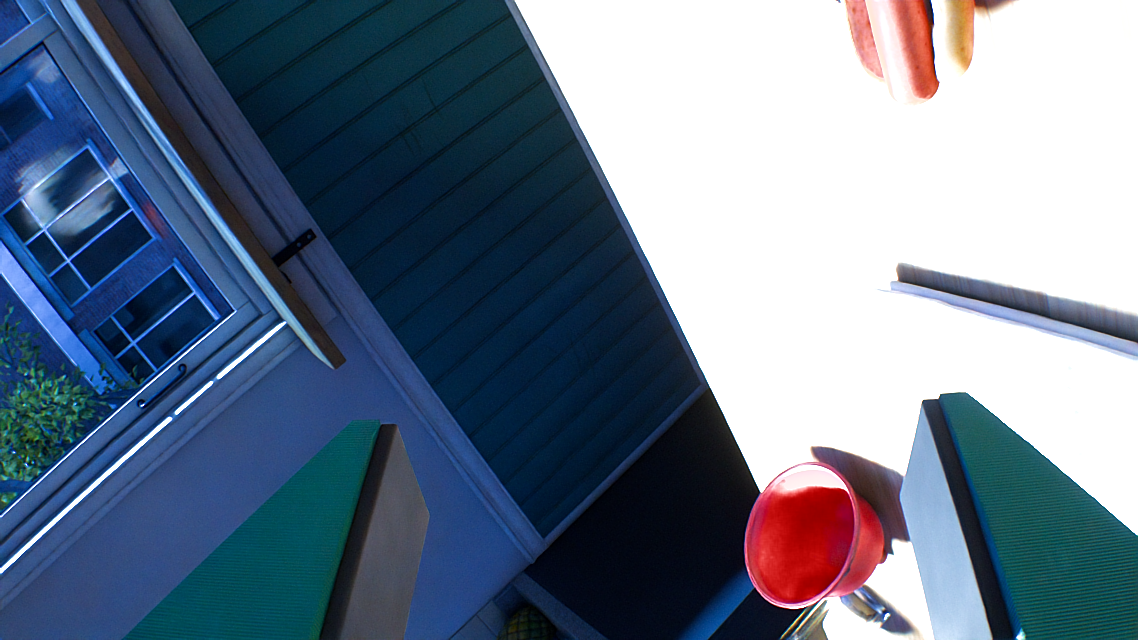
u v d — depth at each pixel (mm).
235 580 76
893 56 261
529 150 2042
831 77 342
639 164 505
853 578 531
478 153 1967
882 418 487
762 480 684
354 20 1727
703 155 450
